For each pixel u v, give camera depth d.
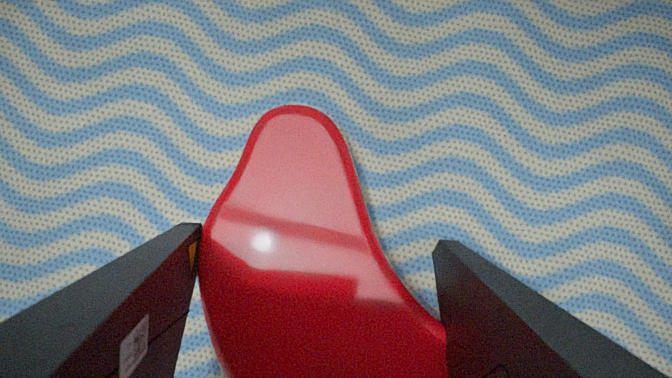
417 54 0.171
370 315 0.140
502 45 0.171
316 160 0.143
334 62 0.171
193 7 0.172
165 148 0.168
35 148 0.168
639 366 0.079
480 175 0.168
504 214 0.167
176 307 0.125
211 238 0.141
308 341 0.139
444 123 0.169
